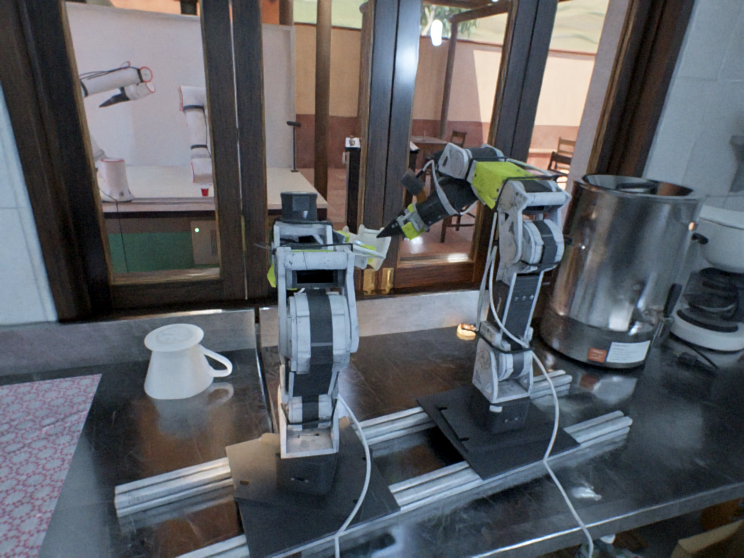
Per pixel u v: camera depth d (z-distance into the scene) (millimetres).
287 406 610
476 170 752
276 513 620
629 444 842
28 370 923
